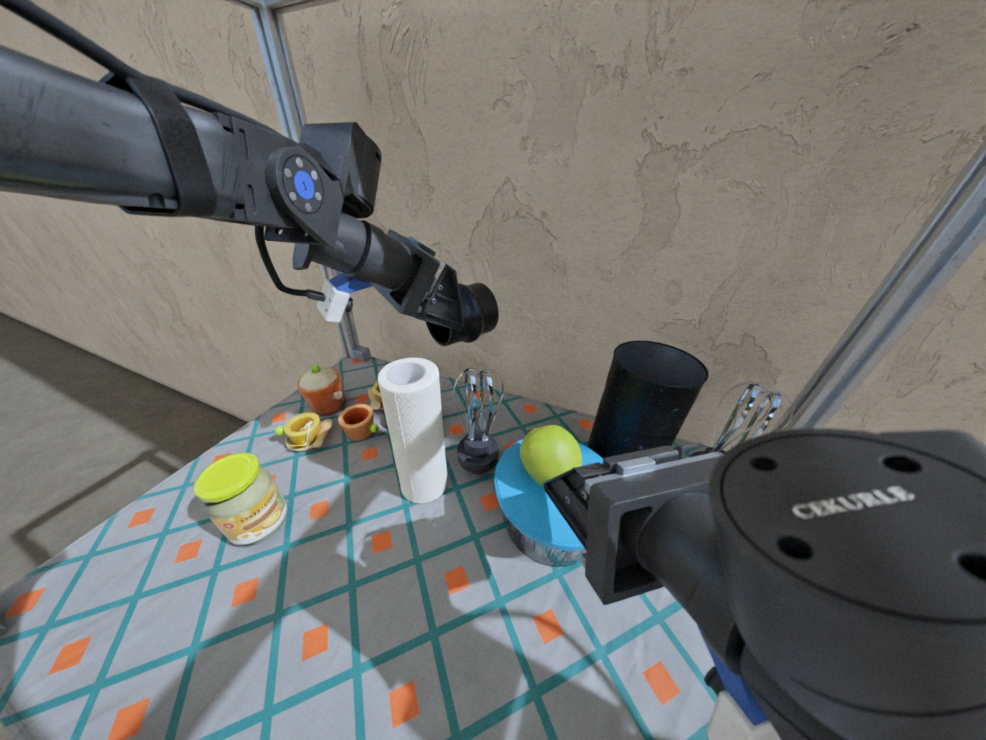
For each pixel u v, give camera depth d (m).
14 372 1.946
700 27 0.356
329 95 0.569
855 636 0.064
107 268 1.336
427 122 0.526
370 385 0.650
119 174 0.140
